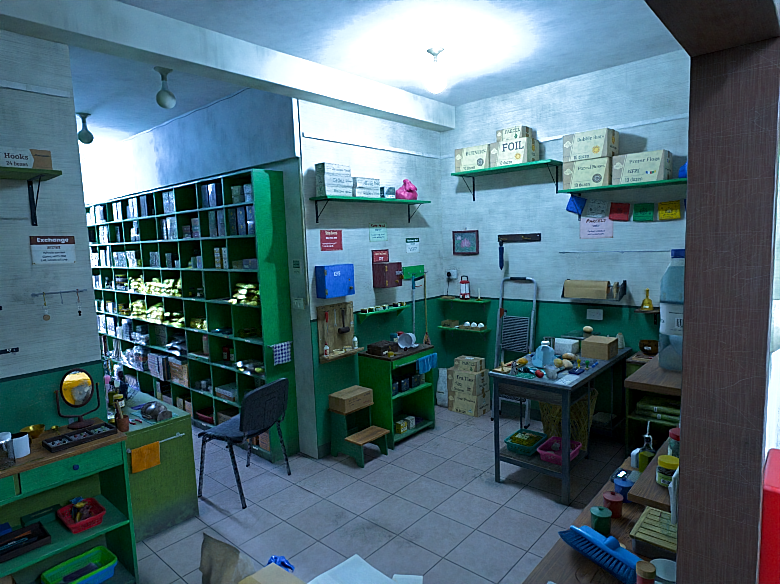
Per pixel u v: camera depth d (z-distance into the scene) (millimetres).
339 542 2909
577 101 4121
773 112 691
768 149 699
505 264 4733
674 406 3682
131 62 3435
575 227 4246
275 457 4006
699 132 751
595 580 1473
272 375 3949
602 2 2804
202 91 4138
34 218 2509
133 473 2944
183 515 3191
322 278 3861
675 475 879
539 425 4567
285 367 4042
